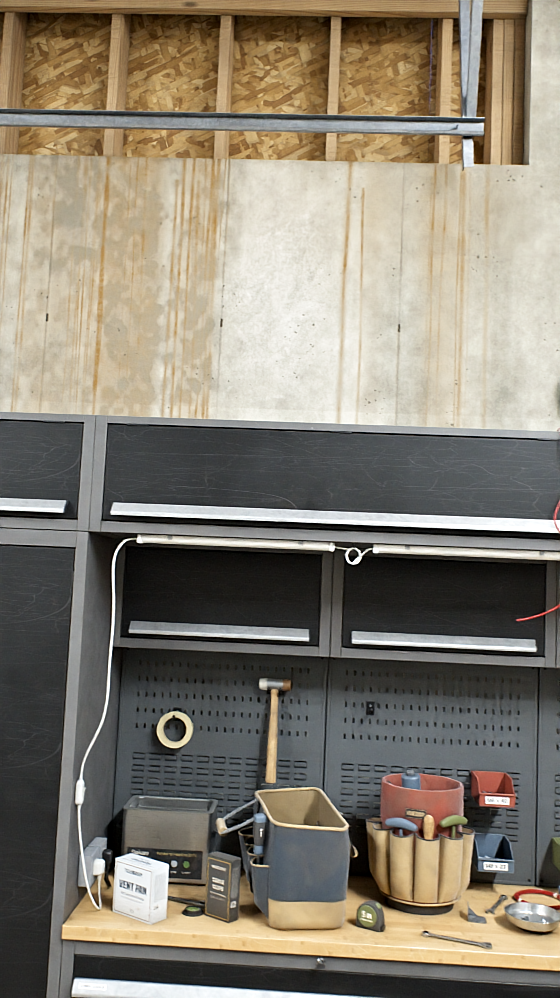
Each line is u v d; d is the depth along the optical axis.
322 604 2.649
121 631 2.683
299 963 2.243
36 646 2.350
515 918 2.348
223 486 2.369
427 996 2.223
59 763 2.318
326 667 2.823
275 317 3.021
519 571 2.634
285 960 2.245
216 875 2.364
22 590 2.366
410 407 2.971
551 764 2.764
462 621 2.627
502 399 2.960
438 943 2.255
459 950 2.219
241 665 2.835
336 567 2.657
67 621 2.353
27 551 2.375
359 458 2.360
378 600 2.644
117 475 2.384
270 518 2.326
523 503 2.330
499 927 2.383
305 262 3.034
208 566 2.676
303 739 2.805
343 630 2.640
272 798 2.730
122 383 3.022
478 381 2.969
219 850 2.783
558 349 2.968
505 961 2.210
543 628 2.615
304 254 3.037
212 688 2.832
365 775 2.786
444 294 3.003
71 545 2.370
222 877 2.352
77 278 3.065
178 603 2.669
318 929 2.313
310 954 2.233
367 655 2.629
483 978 2.220
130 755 2.823
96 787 2.581
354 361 2.994
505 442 2.347
